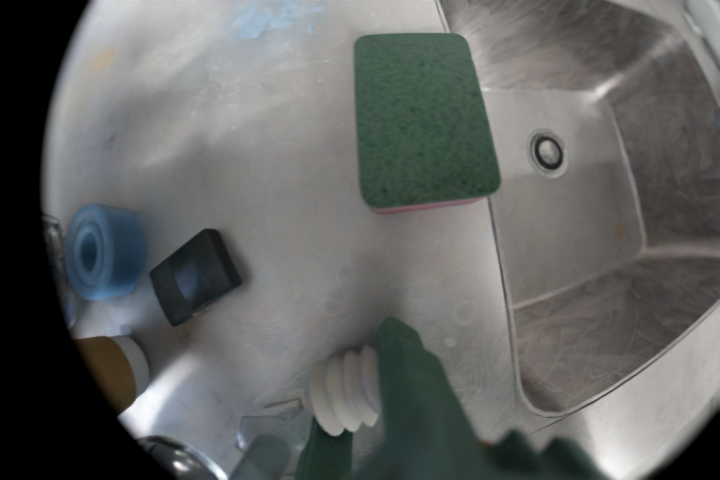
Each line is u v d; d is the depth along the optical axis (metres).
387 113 0.111
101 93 0.125
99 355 0.063
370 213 0.132
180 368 0.098
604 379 0.133
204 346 0.105
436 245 0.133
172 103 0.132
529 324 0.263
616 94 0.394
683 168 0.285
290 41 0.150
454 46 0.123
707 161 0.243
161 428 0.084
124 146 0.121
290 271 0.121
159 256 0.111
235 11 0.153
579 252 0.349
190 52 0.140
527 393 0.136
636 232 0.370
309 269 0.123
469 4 0.224
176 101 0.132
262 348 0.110
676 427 0.116
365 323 0.120
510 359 0.123
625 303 0.232
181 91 0.134
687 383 0.126
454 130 0.112
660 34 0.255
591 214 0.365
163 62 0.137
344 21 0.158
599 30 0.262
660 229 0.336
